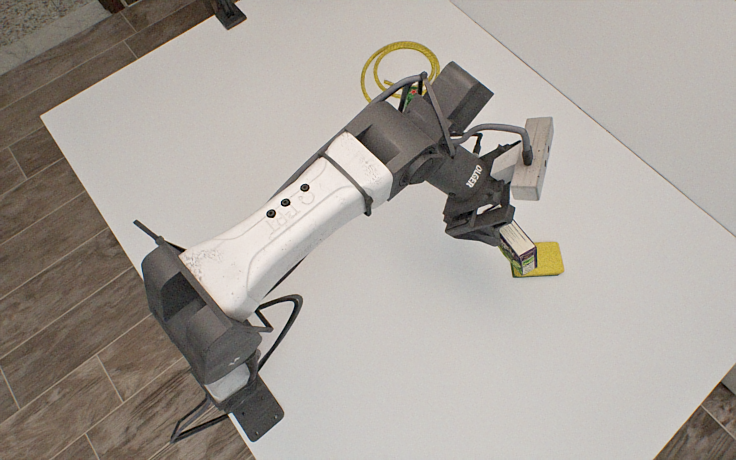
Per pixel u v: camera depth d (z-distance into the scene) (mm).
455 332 694
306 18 946
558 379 666
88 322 1413
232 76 890
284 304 715
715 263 731
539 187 352
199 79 889
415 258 741
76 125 851
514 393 660
